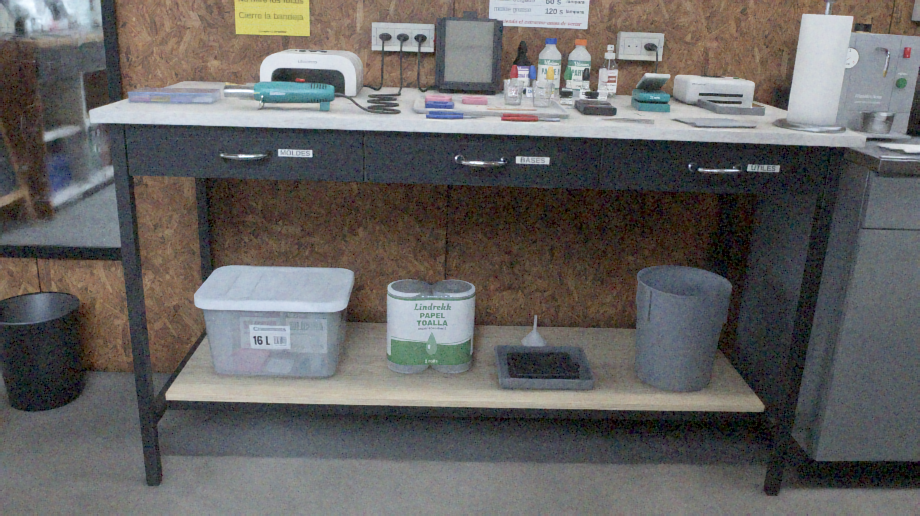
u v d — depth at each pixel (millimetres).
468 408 1913
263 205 2245
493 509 1814
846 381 1817
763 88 2175
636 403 1917
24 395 2127
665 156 1627
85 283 2305
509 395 1934
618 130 1578
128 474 1887
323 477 1911
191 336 2366
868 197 1681
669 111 1831
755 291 2264
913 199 1682
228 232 2267
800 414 1961
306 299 1919
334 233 2276
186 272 2302
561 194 2256
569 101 1881
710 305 1898
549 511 1814
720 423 2233
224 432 2091
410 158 1616
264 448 2025
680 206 2276
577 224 2285
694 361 1952
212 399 1883
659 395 1961
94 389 2287
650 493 1895
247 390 1908
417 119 1563
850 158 1754
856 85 1932
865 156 1691
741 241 2314
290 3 2069
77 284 2306
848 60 1900
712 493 1903
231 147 1600
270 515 1761
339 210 2255
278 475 1912
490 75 2024
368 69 2133
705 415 1935
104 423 2108
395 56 2124
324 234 2276
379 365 2068
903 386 1825
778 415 1851
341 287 1997
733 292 2364
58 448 1981
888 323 1773
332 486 1877
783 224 2091
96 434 2053
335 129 1594
